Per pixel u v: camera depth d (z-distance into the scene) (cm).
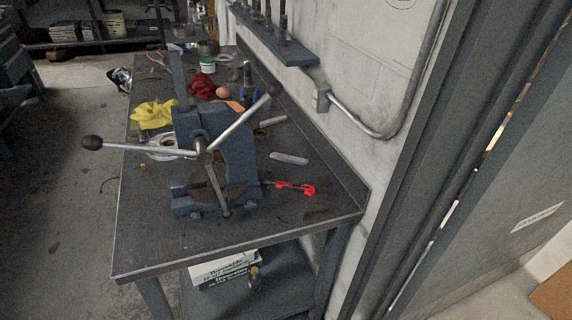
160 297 90.1
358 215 94.6
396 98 71.5
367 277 99.9
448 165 71.3
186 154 67.7
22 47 326.2
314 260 149.0
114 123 294.6
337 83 96.5
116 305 153.0
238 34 215.3
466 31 51.1
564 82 57.7
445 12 54.1
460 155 70.3
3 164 239.1
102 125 291.0
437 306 142.4
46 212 200.8
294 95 134.4
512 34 51.6
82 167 239.5
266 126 133.3
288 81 138.4
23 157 247.2
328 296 139.6
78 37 446.0
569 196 118.0
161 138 118.7
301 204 95.7
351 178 97.2
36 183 222.9
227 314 130.4
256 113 142.6
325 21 96.5
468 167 72.4
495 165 71.9
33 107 315.3
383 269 98.0
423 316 143.3
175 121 72.9
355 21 80.2
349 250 110.0
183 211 88.6
